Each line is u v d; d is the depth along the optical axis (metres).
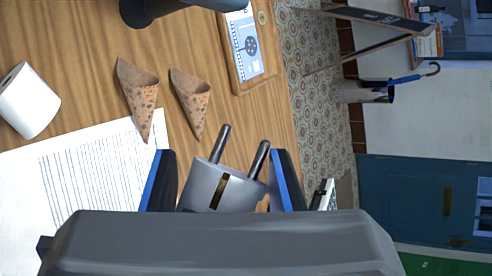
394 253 0.116
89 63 0.440
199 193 0.161
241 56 0.651
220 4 0.373
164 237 0.106
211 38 0.603
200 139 0.588
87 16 0.431
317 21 2.822
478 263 2.821
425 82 2.785
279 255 0.102
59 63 0.408
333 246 0.105
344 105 3.229
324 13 2.386
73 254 0.098
